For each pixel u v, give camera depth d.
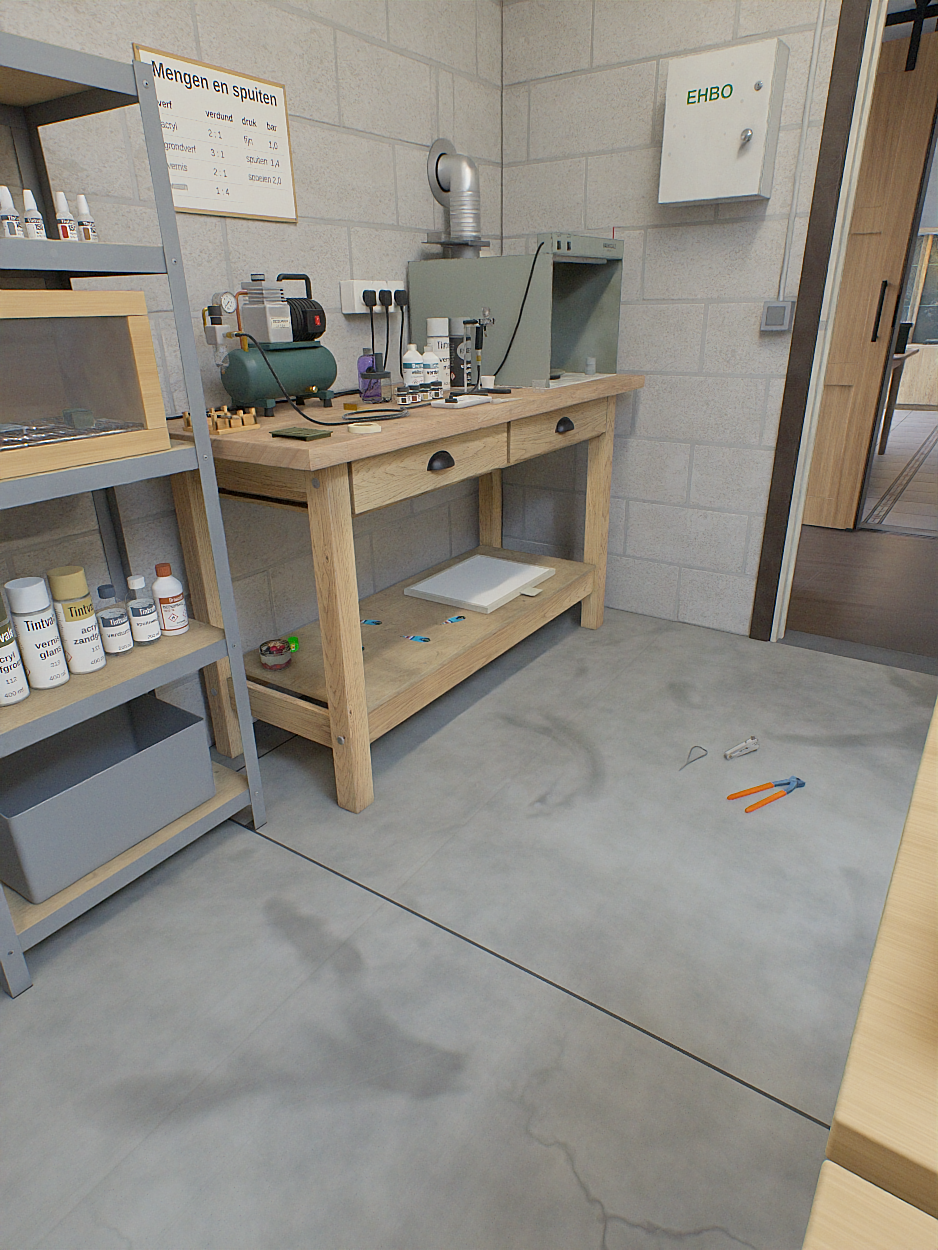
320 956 1.464
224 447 1.536
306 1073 1.245
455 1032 1.307
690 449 2.682
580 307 2.616
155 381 1.383
